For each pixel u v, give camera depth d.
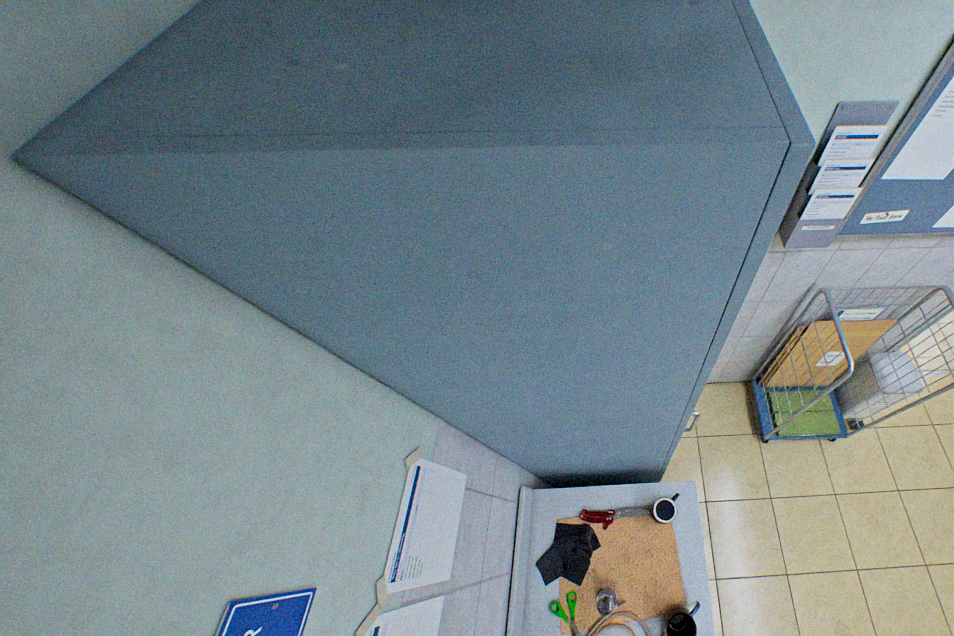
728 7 0.308
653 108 0.233
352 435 0.447
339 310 0.344
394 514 0.519
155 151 0.204
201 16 0.284
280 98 0.231
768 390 1.996
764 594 1.821
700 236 0.284
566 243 0.283
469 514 0.754
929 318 1.760
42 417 0.212
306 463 0.382
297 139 0.212
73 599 0.220
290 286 0.310
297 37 0.270
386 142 0.212
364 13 0.291
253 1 0.298
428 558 0.595
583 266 0.308
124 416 0.246
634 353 0.460
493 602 0.859
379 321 0.365
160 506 0.263
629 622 1.014
